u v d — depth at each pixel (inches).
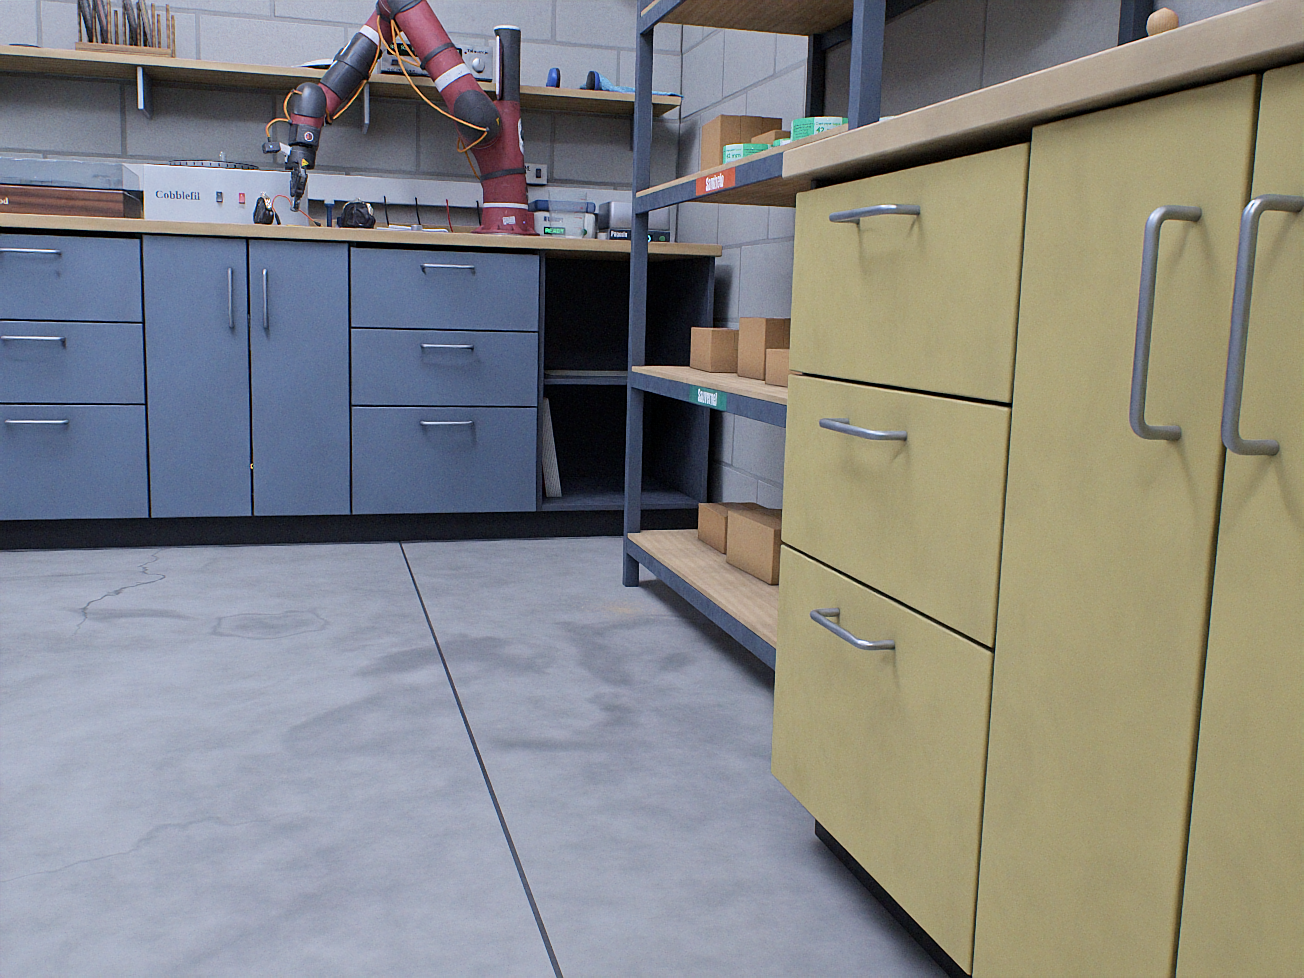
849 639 50.84
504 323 139.78
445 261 137.02
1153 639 34.72
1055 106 38.00
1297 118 29.44
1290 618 29.84
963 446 44.73
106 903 55.88
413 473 139.54
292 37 152.79
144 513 132.48
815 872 61.01
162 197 134.10
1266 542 30.56
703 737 79.88
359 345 135.88
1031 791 40.73
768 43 134.97
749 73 140.88
